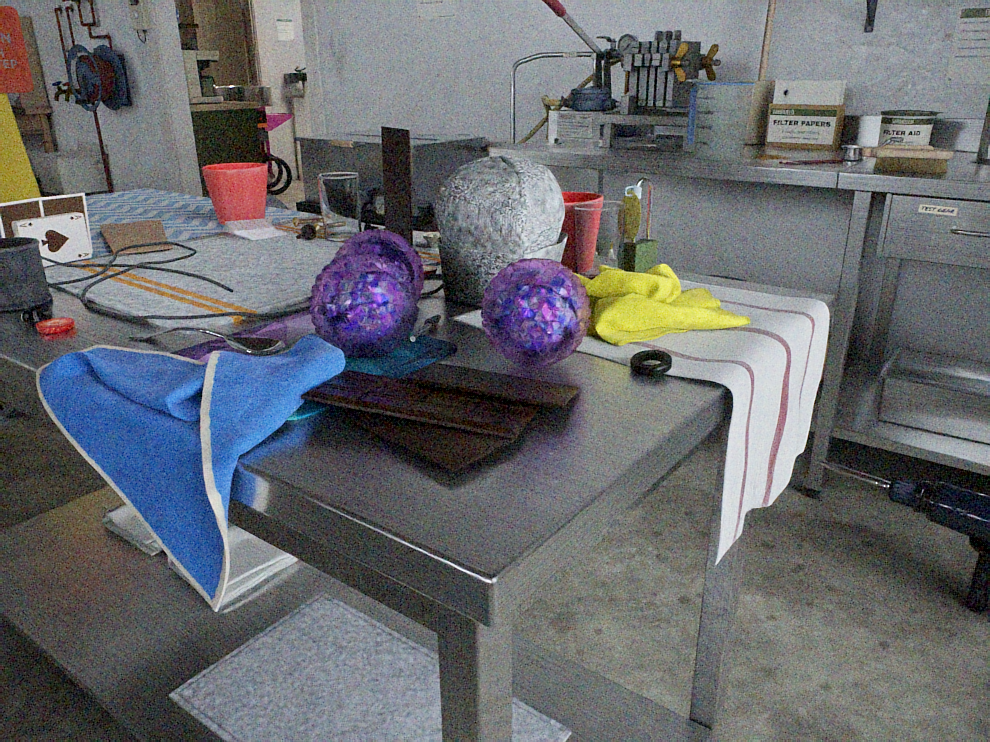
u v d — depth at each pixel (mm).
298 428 586
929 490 1682
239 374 619
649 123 2246
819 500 2117
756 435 752
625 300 769
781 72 2450
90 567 1487
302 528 509
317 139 2995
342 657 1251
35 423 2605
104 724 1409
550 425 588
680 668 1531
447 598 439
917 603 1712
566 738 1101
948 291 2355
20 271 866
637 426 585
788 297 899
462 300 885
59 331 799
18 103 5271
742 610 1693
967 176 1716
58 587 1430
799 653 1569
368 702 1162
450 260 871
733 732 1384
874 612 1684
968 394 1921
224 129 4926
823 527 1994
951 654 1563
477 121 3205
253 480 528
